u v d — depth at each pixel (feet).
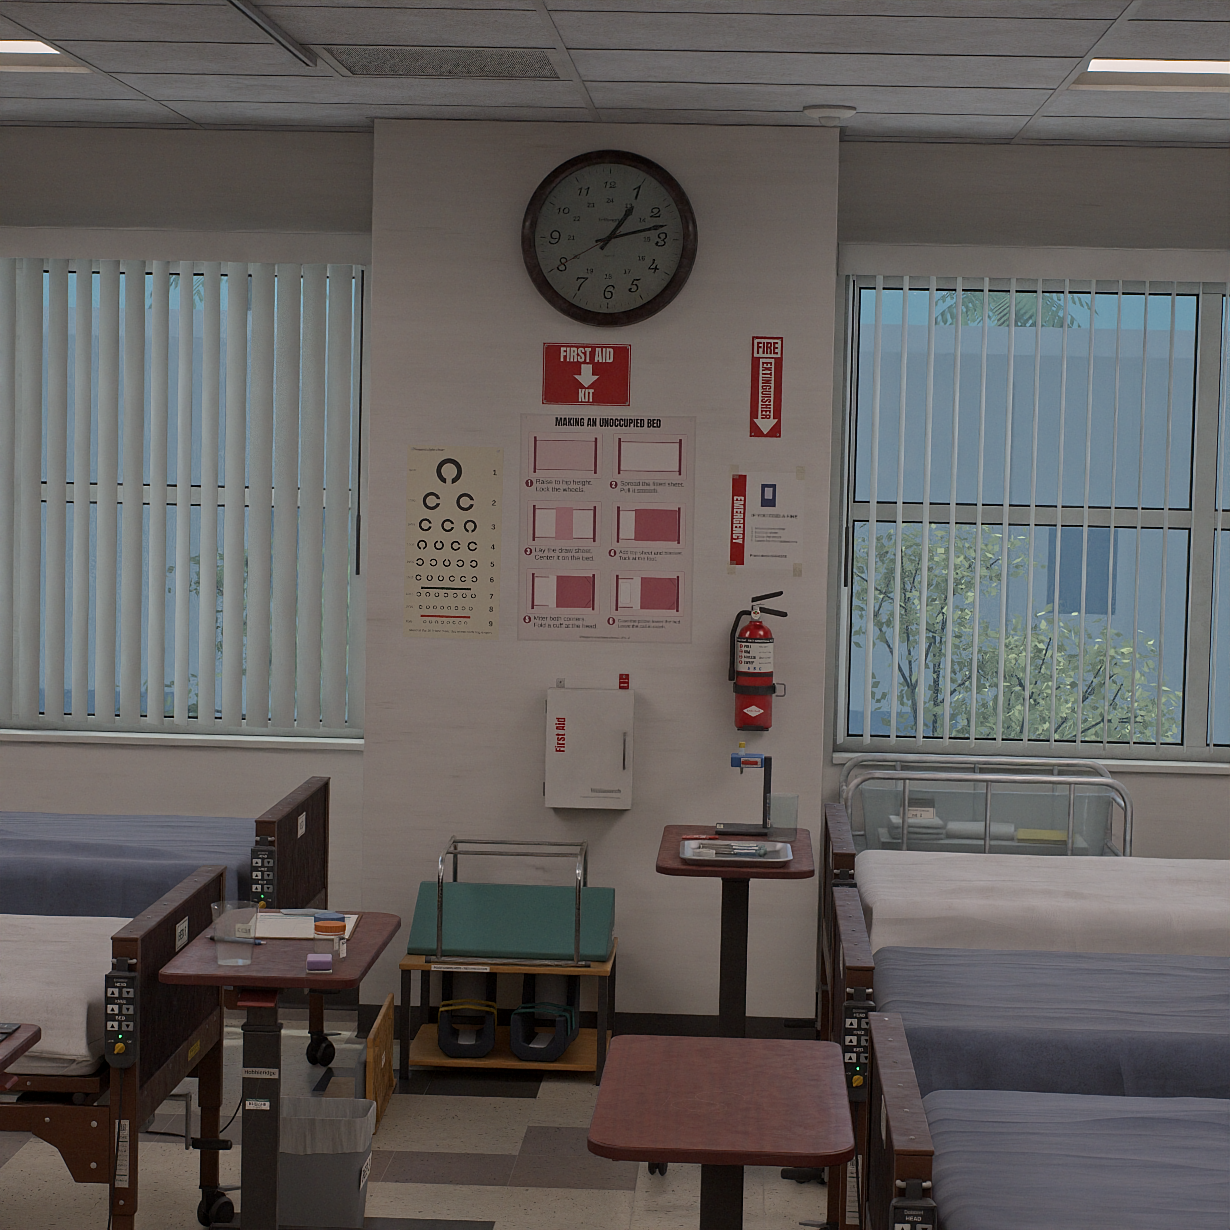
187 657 28.820
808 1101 14.243
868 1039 15.680
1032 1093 15.545
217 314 28.611
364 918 20.022
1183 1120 14.859
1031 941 22.615
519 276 27.412
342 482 28.704
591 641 27.599
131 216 28.857
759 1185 22.777
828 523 27.435
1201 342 28.778
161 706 28.888
